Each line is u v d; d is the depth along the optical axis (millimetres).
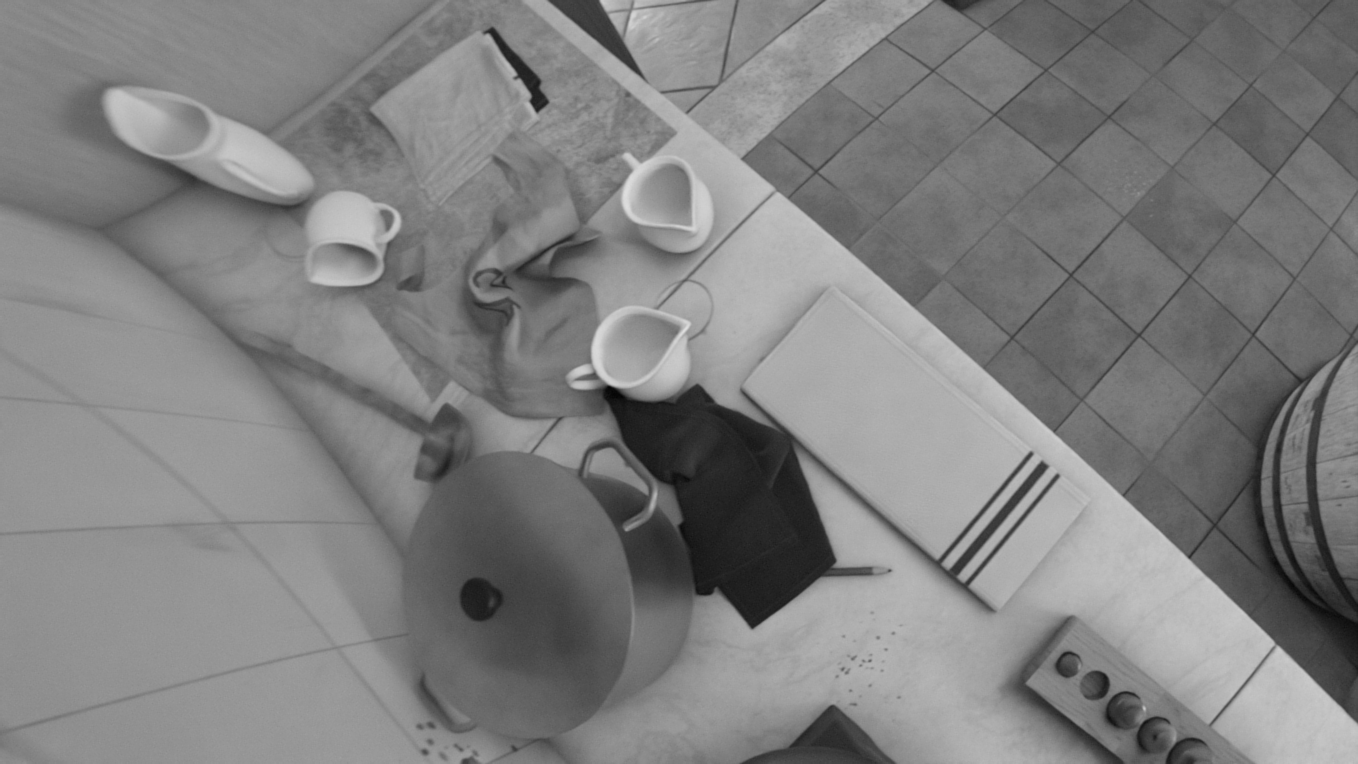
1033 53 1639
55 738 326
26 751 136
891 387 618
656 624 508
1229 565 1452
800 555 603
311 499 547
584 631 442
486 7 705
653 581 507
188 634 385
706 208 601
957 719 588
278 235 661
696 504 603
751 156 1594
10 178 618
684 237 594
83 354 515
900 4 1664
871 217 1570
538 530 449
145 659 365
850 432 611
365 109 685
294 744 373
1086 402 1506
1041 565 608
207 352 600
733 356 636
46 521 399
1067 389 1509
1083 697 553
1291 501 1249
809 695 591
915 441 611
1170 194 1580
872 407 615
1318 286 1549
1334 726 582
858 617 602
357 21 672
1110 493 617
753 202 659
